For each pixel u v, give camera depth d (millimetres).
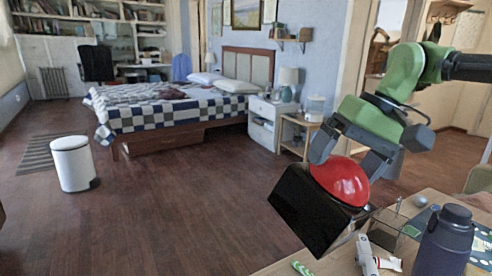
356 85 2657
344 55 2435
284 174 400
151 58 6107
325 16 2569
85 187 2205
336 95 2589
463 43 3534
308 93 2940
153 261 1543
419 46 331
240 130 3797
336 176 355
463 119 4015
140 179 2414
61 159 2059
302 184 376
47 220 1853
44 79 4974
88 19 5313
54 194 2149
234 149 3143
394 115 328
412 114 3444
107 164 2669
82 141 2129
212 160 2842
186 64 6176
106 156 2843
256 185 2388
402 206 891
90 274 1450
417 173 2712
